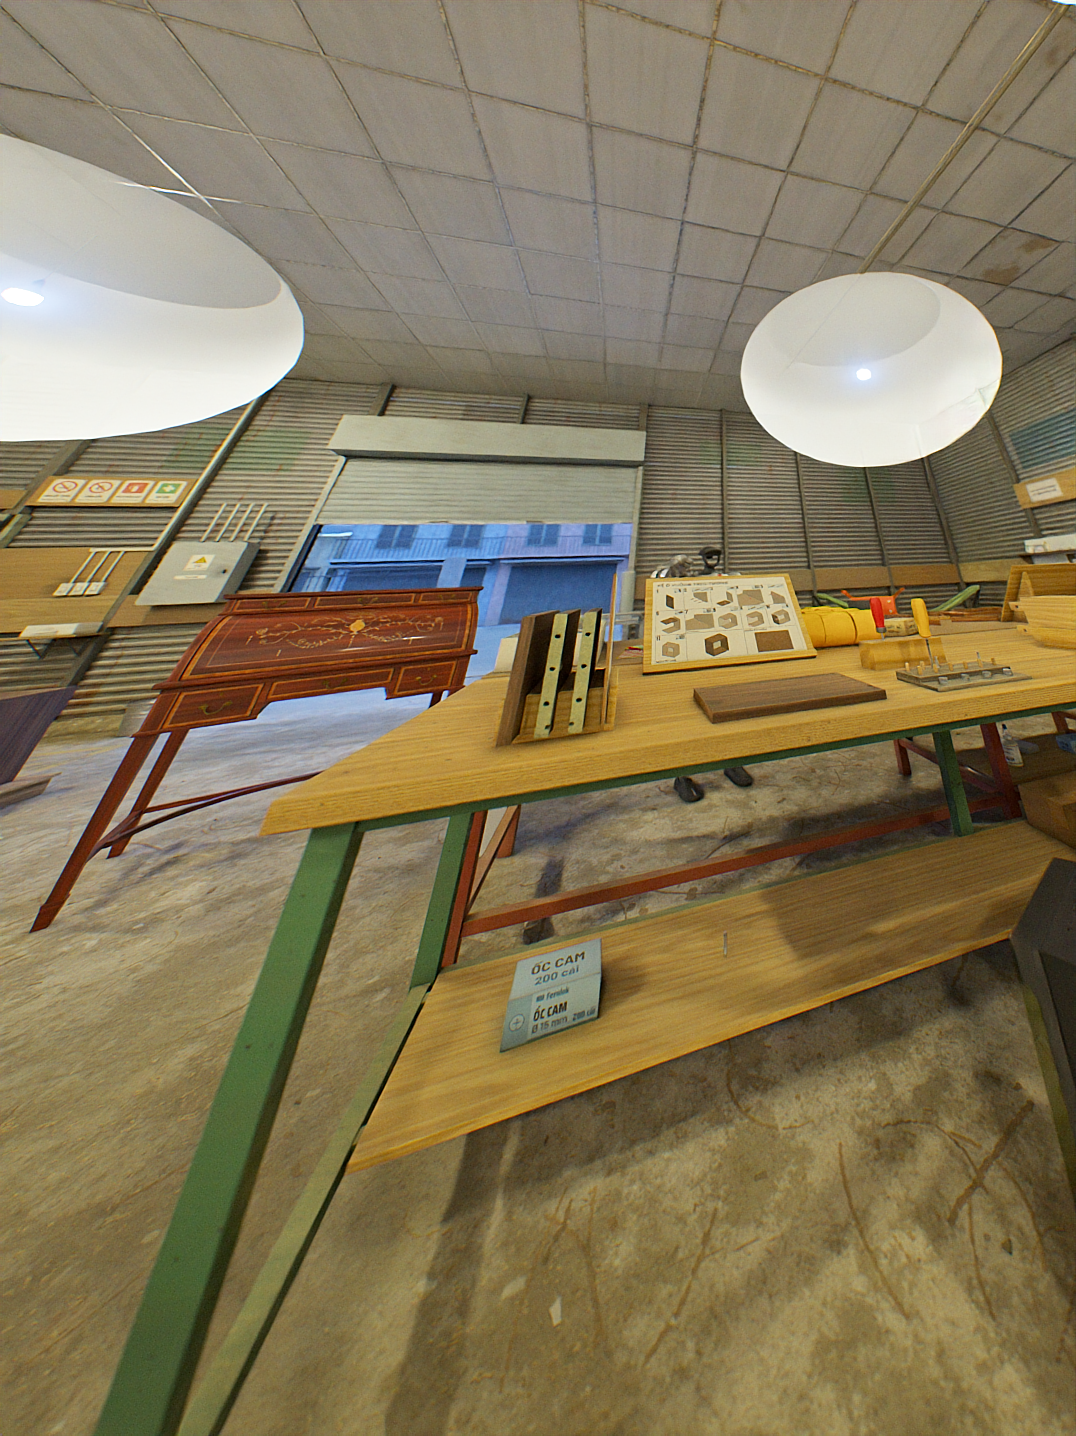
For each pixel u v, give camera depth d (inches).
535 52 84.42
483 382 210.71
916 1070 29.34
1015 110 99.23
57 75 84.37
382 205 115.09
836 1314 19.70
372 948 42.10
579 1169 25.12
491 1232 22.78
